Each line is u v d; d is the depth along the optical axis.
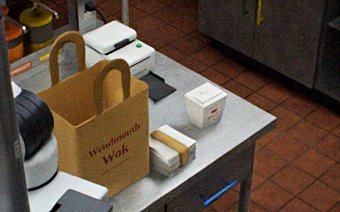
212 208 3.250
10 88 1.045
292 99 3.895
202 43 4.321
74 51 2.655
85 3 2.665
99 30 2.529
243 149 2.291
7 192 1.135
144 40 4.341
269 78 4.046
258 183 3.380
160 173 2.146
